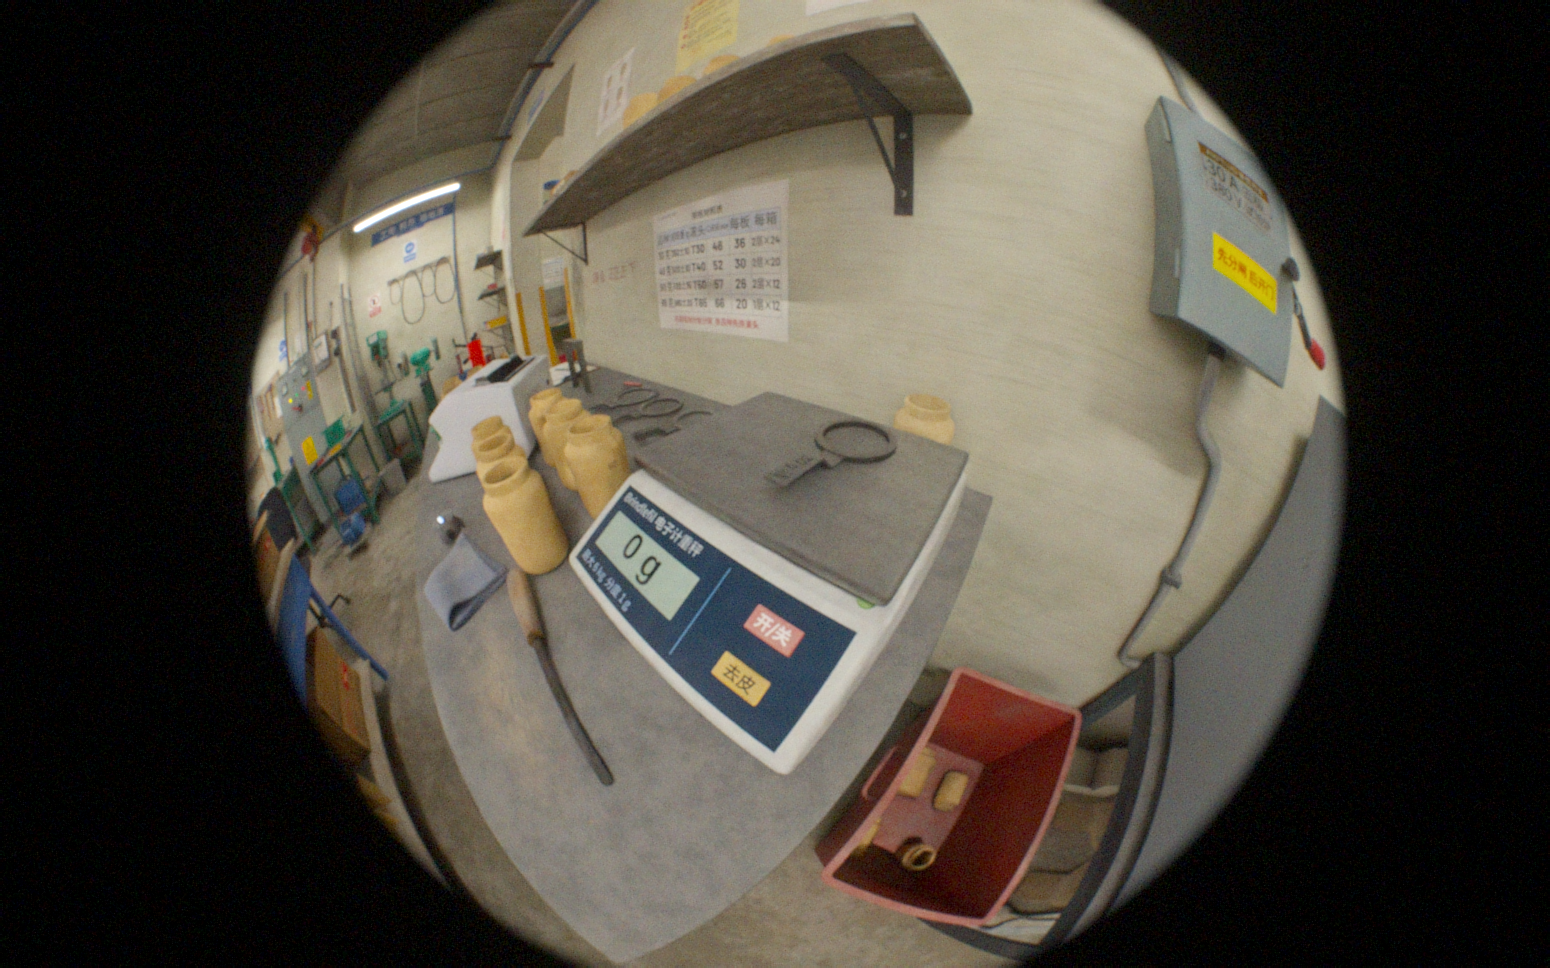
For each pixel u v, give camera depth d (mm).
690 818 143
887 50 145
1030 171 248
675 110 269
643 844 115
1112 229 219
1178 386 237
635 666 251
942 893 229
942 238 368
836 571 217
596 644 263
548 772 144
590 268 930
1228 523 206
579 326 1151
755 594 239
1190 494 257
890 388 521
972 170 293
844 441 362
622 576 276
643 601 256
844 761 189
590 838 105
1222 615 182
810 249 489
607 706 213
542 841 84
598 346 1096
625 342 957
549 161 2140
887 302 460
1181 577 277
